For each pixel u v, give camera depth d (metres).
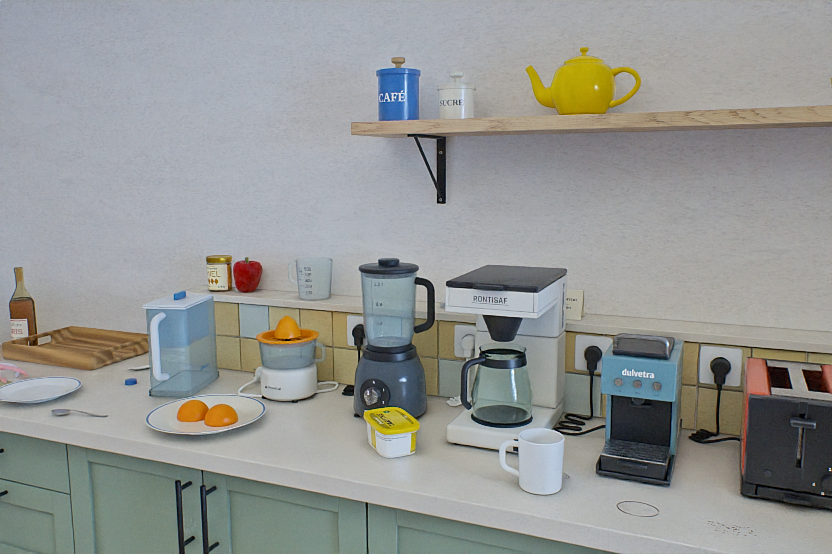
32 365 2.164
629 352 1.353
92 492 1.743
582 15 1.685
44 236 2.486
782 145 1.562
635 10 1.638
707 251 1.651
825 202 1.546
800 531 1.168
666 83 1.634
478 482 1.347
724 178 1.616
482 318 1.647
